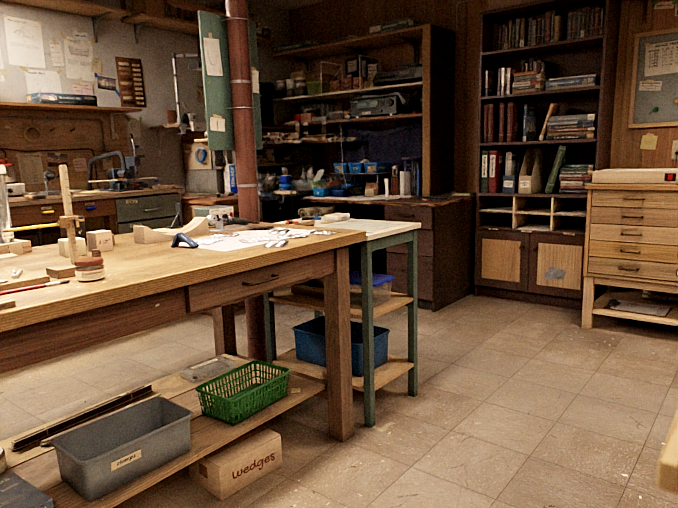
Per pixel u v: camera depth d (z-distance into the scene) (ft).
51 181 10.803
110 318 4.228
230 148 8.045
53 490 4.799
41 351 3.846
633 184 9.738
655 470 6.042
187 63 14.122
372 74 13.836
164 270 4.602
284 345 10.263
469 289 13.374
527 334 10.461
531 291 12.336
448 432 6.949
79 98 11.330
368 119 14.050
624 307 10.648
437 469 6.160
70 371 9.351
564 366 8.908
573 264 11.664
